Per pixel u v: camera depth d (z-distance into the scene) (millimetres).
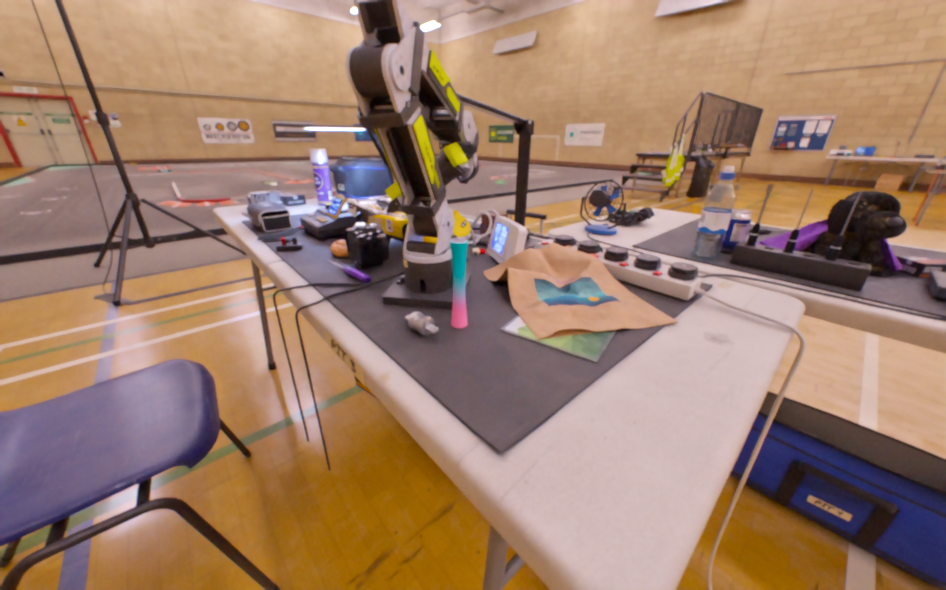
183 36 12437
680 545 261
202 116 13417
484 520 995
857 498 903
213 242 3521
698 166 6620
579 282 683
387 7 421
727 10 10050
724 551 928
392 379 436
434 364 460
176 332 1919
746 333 553
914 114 8108
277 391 1486
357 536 950
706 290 698
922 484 834
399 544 933
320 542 935
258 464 1155
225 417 1345
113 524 577
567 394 408
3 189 6600
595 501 292
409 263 620
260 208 1077
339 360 1698
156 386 833
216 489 1071
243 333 1918
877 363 1733
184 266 2868
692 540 267
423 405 394
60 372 1585
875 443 987
